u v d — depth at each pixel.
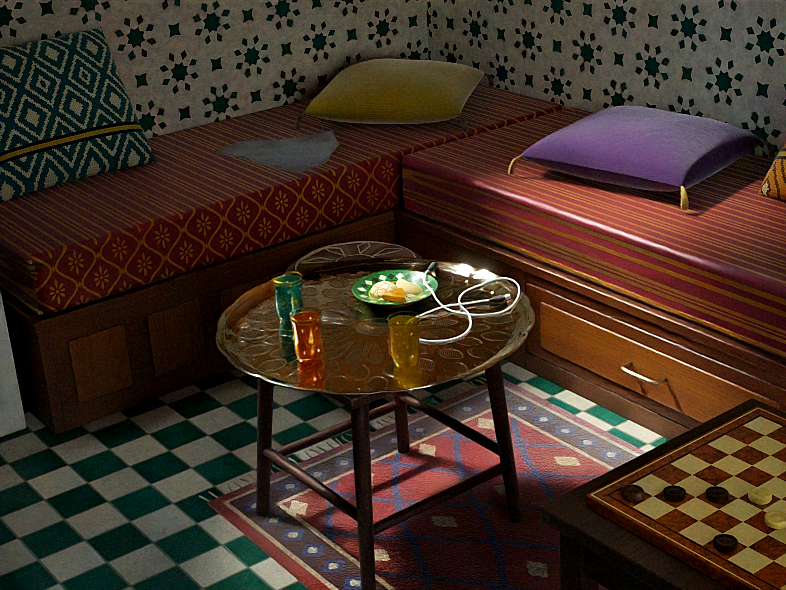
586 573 1.799
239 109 3.814
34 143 3.209
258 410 2.536
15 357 3.077
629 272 2.795
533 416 2.951
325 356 2.335
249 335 2.434
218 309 3.179
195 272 3.103
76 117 3.273
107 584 2.459
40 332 2.900
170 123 3.687
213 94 3.746
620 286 2.838
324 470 2.784
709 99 3.315
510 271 3.114
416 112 3.531
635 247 2.766
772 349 2.540
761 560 1.616
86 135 3.278
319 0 3.875
